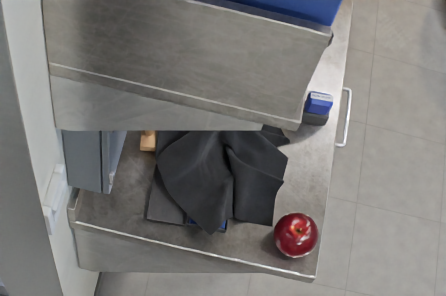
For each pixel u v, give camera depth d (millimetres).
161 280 2213
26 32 711
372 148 2525
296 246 1274
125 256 1461
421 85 2674
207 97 843
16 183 889
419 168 2521
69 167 1135
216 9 699
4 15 620
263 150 1396
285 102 822
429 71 2708
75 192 1251
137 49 782
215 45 751
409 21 2797
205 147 1345
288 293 2257
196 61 783
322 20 725
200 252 1306
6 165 845
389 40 2740
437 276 2357
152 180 1340
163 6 709
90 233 1381
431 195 2483
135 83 845
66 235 1308
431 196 2481
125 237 1307
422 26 2798
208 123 895
